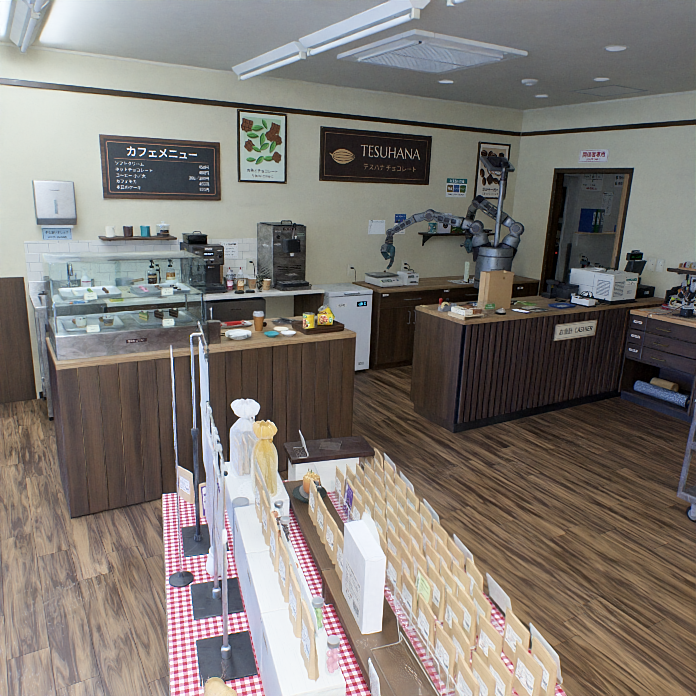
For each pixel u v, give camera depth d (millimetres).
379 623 1427
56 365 3045
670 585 2920
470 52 3928
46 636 2454
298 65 4805
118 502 3394
